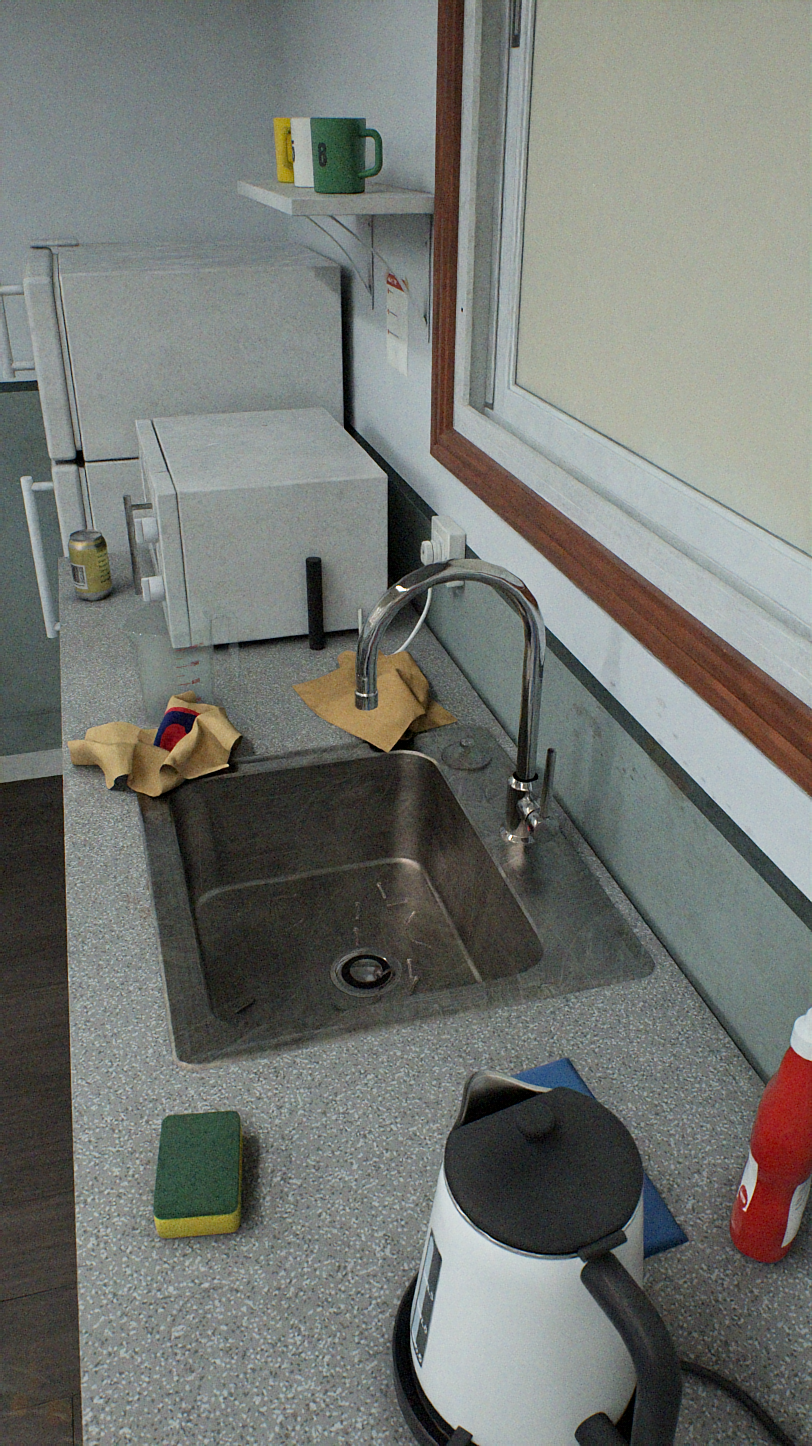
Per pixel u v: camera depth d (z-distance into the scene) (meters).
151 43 2.328
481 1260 0.609
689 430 1.083
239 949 1.369
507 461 1.415
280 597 1.716
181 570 1.650
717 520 1.038
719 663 0.946
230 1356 0.749
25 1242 1.814
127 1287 0.793
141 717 1.544
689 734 1.044
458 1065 0.983
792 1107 0.745
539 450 1.416
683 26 0.994
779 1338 0.762
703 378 1.046
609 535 1.157
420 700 1.549
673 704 1.067
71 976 1.081
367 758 1.455
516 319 1.463
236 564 1.669
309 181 1.645
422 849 1.511
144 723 1.529
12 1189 1.904
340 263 2.133
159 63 2.350
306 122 1.603
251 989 1.306
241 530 1.645
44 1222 1.848
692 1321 0.773
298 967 1.341
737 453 1.008
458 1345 0.647
